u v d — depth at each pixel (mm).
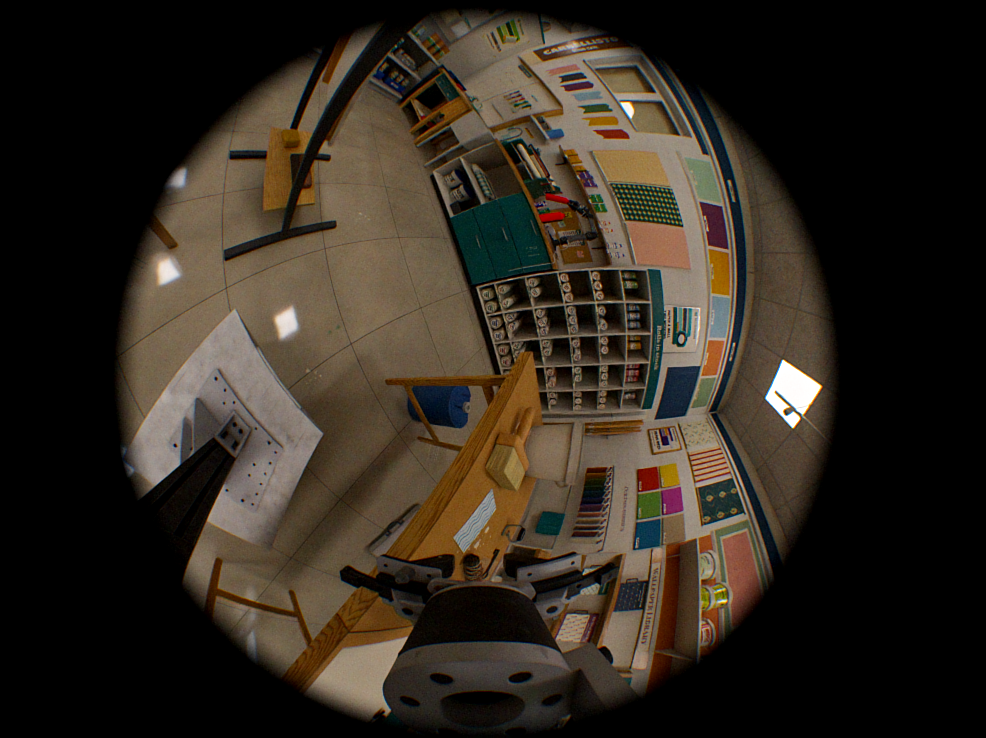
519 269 1464
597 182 849
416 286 1230
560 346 2147
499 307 1900
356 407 846
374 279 920
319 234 509
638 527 844
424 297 1305
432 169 1162
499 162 1072
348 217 631
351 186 533
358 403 860
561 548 1130
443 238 1462
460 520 275
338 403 752
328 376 709
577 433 511
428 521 226
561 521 1377
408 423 1158
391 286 1040
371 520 753
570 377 2053
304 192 219
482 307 1836
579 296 1643
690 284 837
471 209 1274
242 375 139
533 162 863
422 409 1074
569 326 1591
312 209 392
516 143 672
